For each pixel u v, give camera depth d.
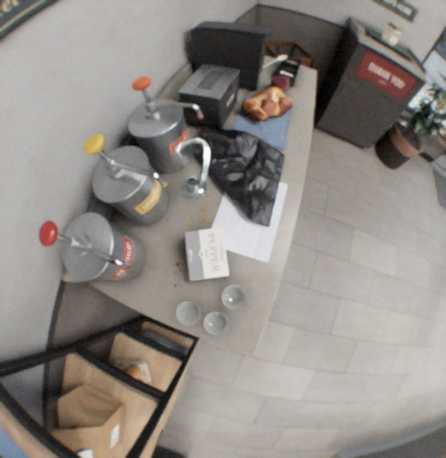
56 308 0.423
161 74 0.548
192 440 1.024
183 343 1.107
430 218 1.471
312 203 1.541
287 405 1.108
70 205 0.416
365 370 1.135
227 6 0.655
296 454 0.921
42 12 0.103
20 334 0.284
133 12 0.281
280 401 1.124
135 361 0.742
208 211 0.572
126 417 0.396
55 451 0.104
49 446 0.106
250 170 0.591
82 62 0.263
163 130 0.426
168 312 0.499
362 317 1.273
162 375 0.744
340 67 1.102
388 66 0.755
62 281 0.440
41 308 0.363
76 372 0.434
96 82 0.332
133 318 1.023
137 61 0.414
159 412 0.356
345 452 0.836
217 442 1.017
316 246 1.447
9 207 0.241
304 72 0.765
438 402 0.792
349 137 1.586
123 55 0.356
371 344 1.199
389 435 0.815
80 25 0.194
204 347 1.274
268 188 0.583
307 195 1.560
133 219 0.514
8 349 0.237
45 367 0.363
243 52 0.540
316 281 1.376
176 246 0.547
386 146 1.485
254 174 0.586
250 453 0.963
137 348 0.781
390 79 0.836
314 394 1.120
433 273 1.309
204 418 1.098
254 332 0.480
